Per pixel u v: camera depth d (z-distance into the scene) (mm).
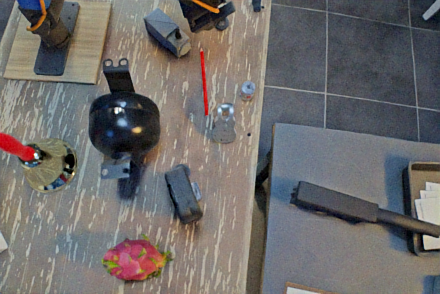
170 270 631
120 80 606
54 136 692
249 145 706
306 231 652
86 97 719
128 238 599
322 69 1656
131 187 670
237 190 678
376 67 1676
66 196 659
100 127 568
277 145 698
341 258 640
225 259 641
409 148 709
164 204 664
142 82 734
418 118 1609
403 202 676
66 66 725
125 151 590
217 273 633
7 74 714
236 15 793
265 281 623
